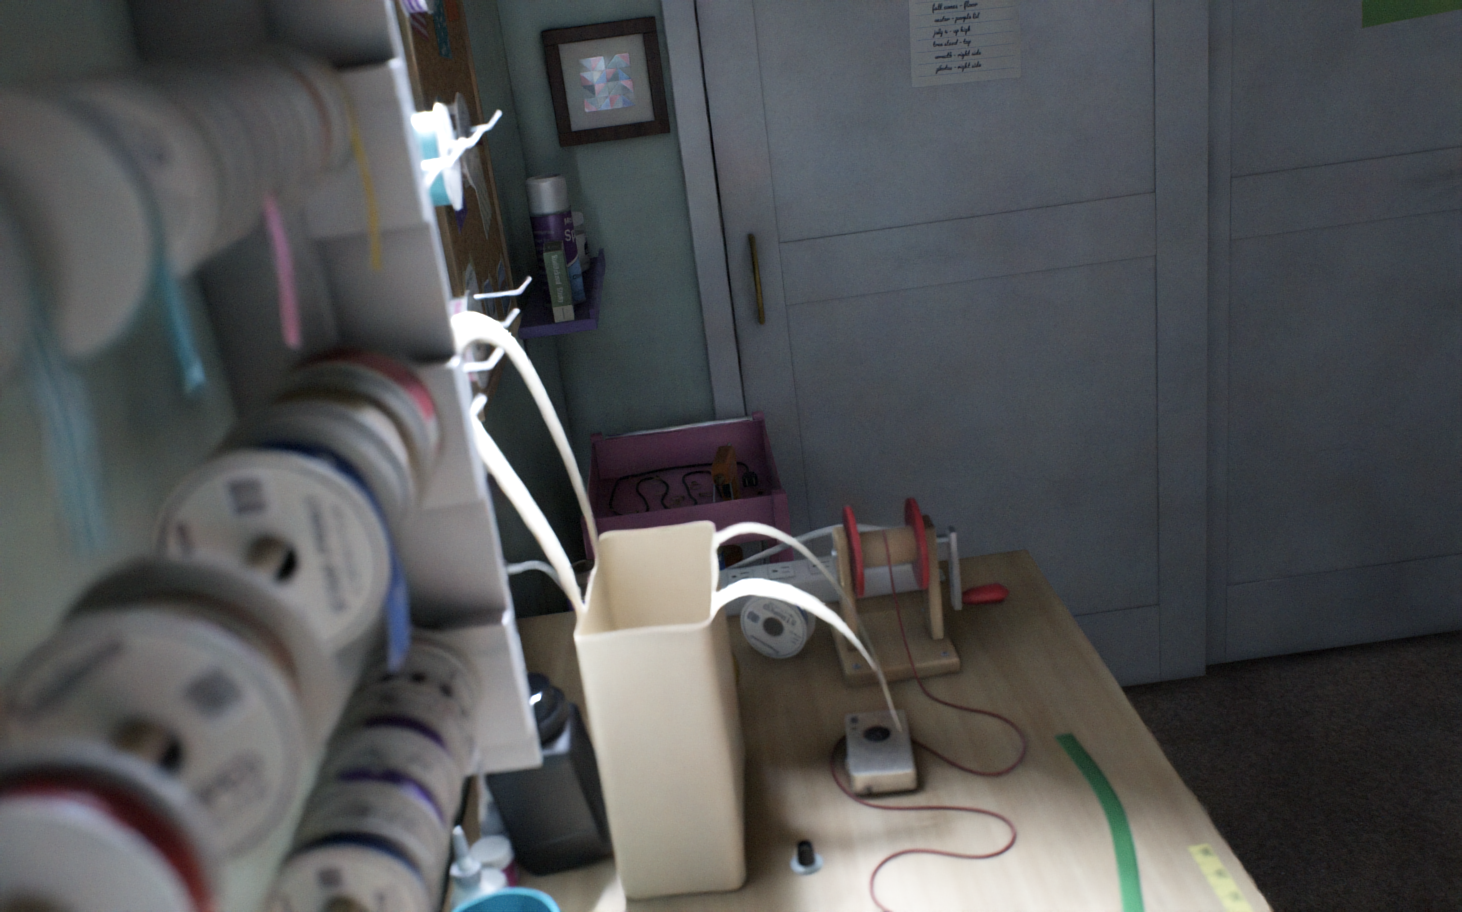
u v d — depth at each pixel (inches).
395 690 27.10
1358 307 103.22
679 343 99.11
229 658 15.44
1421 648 112.59
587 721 49.87
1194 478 105.54
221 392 27.99
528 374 40.07
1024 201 97.38
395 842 22.75
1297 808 94.85
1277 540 109.76
